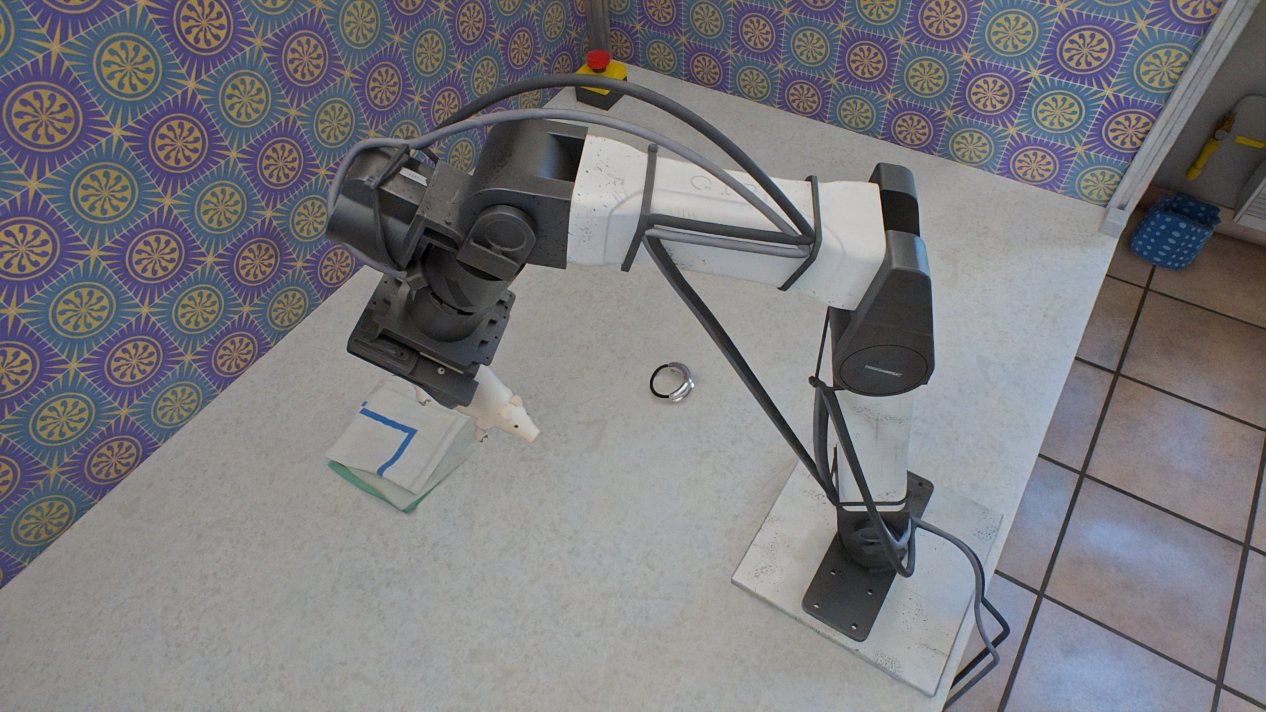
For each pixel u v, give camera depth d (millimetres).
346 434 919
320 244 1044
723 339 491
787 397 934
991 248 1061
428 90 1099
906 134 1190
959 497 824
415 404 947
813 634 760
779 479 867
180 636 805
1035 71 1015
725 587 795
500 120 415
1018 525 1699
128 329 858
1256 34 1823
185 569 851
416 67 1062
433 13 1049
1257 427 1806
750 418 920
